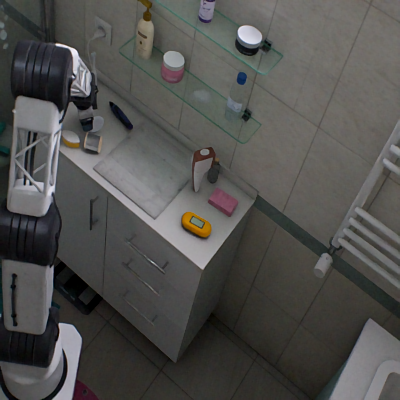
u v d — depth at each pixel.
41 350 1.509
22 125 1.276
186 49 1.912
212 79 1.912
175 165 2.109
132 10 1.972
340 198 1.842
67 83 1.293
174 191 2.040
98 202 2.111
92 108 2.031
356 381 1.707
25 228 1.315
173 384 2.534
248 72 1.797
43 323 1.485
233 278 2.480
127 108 2.232
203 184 2.089
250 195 2.092
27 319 1.464
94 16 2.115
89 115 2.002
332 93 1.646
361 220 1.840
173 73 1.865
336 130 1.706
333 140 1.733
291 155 1.874
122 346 2.588
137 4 1.944
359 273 1.975
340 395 1.672
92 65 2.273
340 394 1.674
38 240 1.318
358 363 1.742
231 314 2.652
